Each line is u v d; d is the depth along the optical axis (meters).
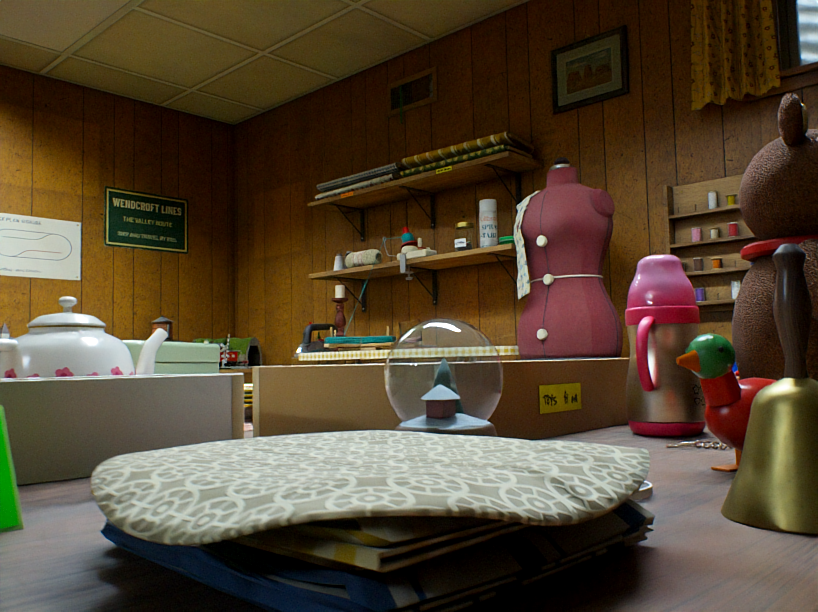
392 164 3.001
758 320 0.581
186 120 3.982
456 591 0.198
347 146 3.522
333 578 0.189
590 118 2.625
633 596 0.216
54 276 3.418
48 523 0.337
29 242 3.347
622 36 2.530
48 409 0.464
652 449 0.559
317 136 3.681
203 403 0.538
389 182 2.981
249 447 0.319
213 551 0.235
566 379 0.690
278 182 3.891
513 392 0.620
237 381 0.559
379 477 0.209
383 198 3.198
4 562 0.270
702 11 2.269
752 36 2.197
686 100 2.385
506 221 2.861
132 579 0.245
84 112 3.574
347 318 3.474
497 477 0.218
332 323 3.547
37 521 0.342
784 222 0.581
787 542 0.274
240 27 3.002
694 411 0.642
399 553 0.186
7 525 0.321
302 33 3.066
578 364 0.709
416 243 2.936
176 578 0.245
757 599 0.211
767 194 0.583
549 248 2.301
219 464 0.261
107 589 0.234
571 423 0.692
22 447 0.452
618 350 2.250
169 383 0.521
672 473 0.442
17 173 3.329
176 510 0.213
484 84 2.962
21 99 3.363
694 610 0.203
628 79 2.525
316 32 3.063
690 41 2.384
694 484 0.402
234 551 0.225
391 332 3.270
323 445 0.325
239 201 4.136
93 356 0.758
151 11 2.851
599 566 0.248
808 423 0.299
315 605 0.189
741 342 0.601
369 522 0.183
